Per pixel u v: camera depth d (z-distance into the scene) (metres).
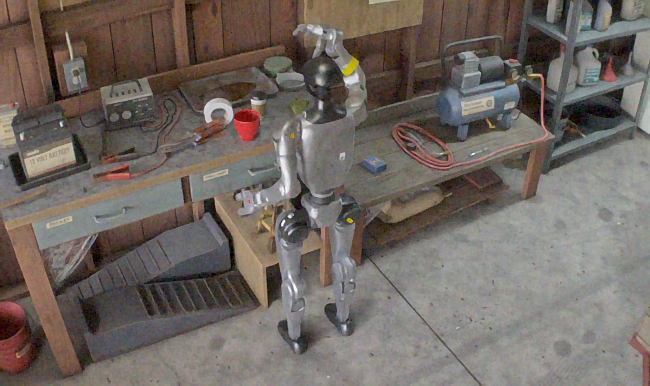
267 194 2.360
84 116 2.731
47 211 2.239
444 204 3.585
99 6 2.585
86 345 2.880
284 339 2.938
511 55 3.925
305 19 3.042
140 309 2.861
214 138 2.589
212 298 3.060
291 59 3.252
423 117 3.665
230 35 3.017
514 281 3.240
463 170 3.287
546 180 3.925
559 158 4.118
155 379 2.748
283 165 2.248
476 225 3.588
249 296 3.143
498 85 3.394
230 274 3.279
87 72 2.670
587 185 3.888
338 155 2.350
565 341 2.913
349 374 2.795
